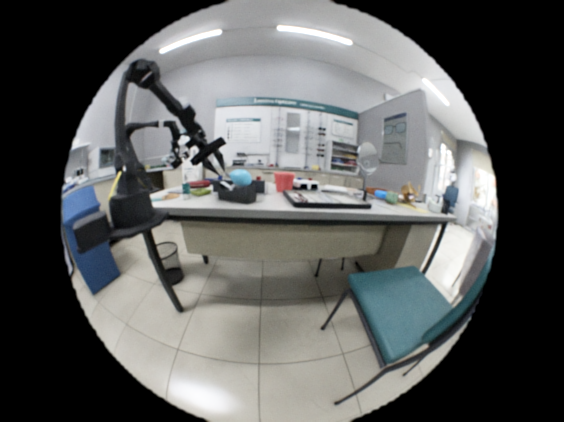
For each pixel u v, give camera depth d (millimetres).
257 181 613
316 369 456
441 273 950
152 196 564
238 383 366
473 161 1588
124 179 214
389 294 395
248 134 2190
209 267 1184
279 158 2368
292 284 1081
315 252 926
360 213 467
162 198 493
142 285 788
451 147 2269
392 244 835
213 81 1807
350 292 499
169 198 509
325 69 1828
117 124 159
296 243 892
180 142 2140
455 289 645
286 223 521
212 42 1131
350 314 781
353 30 730
